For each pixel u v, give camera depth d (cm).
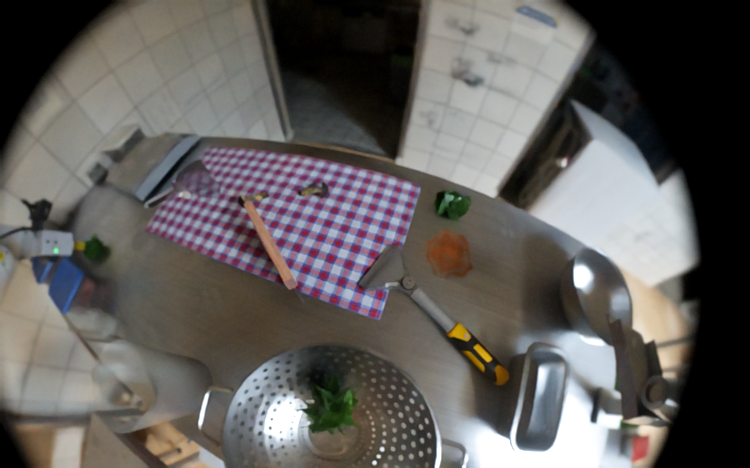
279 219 44.9
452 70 88.2
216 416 32.3
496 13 50.8
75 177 51.8
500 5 46.4
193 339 37.1
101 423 35.7
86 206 55.5
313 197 46.5
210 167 53.1
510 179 163.5
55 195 46.3
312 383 29.3
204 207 47.7
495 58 71.3
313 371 29.2
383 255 40.4
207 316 38.5
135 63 50.4
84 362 73.0
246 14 79.2
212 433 31.2
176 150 52.5
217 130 113.4
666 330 100.0
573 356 31.8
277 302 38.9
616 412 22.8
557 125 99.7
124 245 46.3
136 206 51.1
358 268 40.2
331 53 275.6
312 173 49.1
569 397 29.1
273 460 25.3
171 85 71.8
